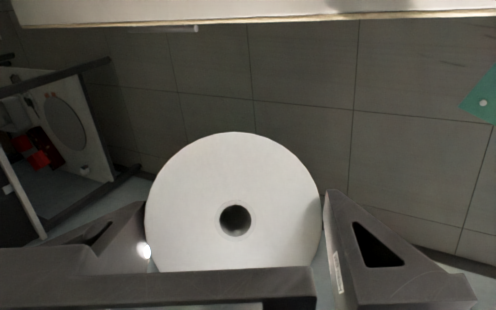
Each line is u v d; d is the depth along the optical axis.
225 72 1.549
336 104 1.347
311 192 0.129
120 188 2.126
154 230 0.124
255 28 1.369
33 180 2.334
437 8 0.287
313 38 1.268
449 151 1.211
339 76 1.287
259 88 1.496
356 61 1.230
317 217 0.129
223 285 0.074
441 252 1.414
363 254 0.120
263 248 0.127
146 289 0.075
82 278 0.079
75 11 0.521
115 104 2.090
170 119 1.895
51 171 2.424
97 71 2.026
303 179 0.129
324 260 1.446
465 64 1.062
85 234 0.108
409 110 1.215
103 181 2.128
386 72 1.193
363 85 1.256
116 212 0.121
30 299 0.076
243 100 1.572
